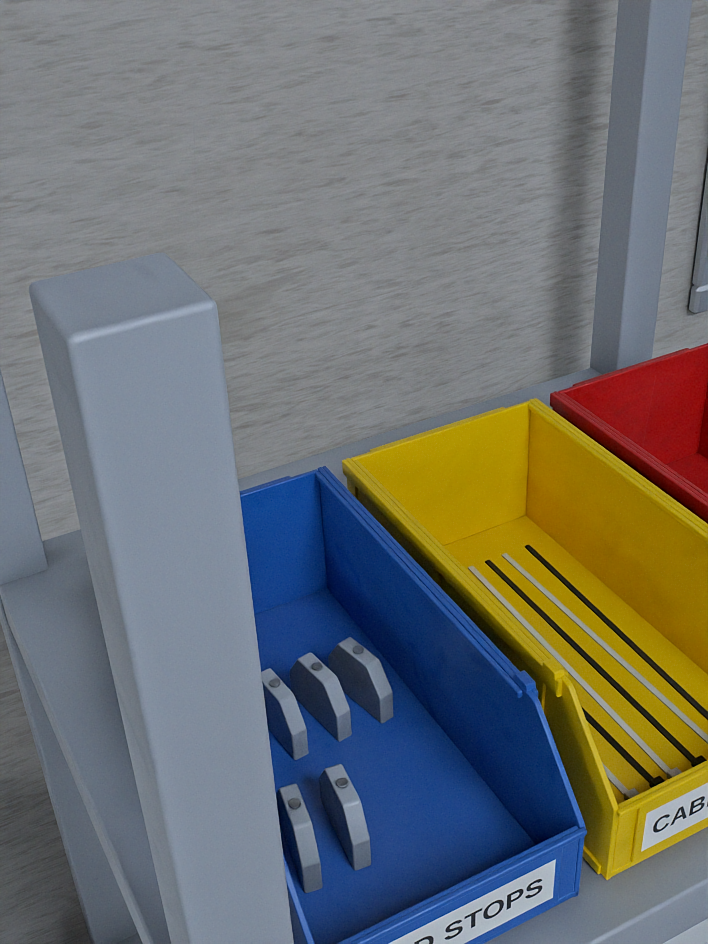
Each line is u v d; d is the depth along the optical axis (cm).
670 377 75.6
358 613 66.4
